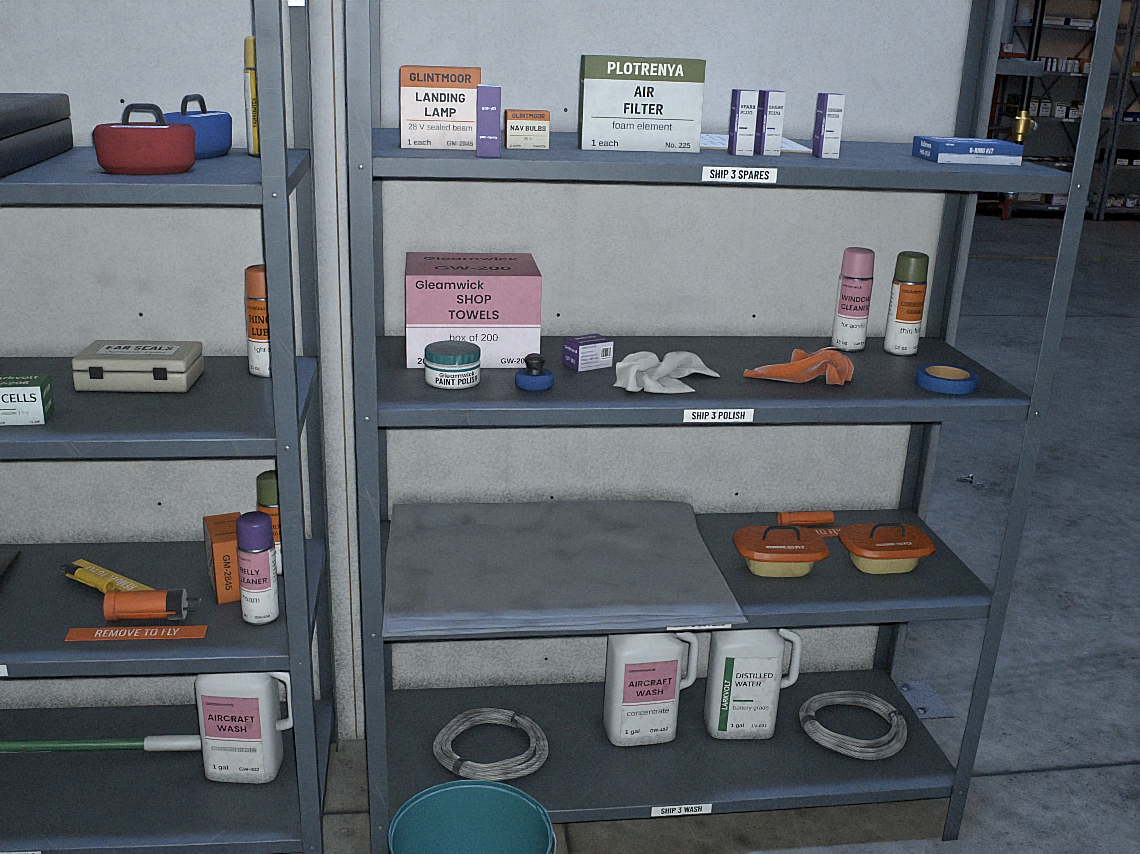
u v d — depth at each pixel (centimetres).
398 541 222.4
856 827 230.9
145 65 196.8
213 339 216.1
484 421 182.0
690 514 236.2
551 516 232.1
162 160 167.5
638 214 218.2
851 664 263.2
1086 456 441.7
